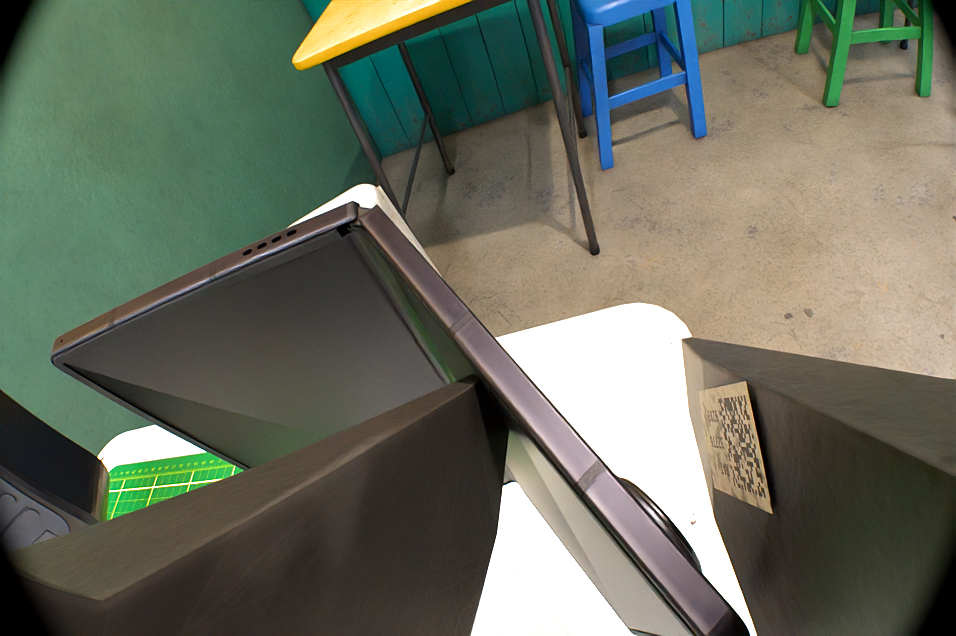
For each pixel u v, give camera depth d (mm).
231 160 1175
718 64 1641
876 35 1163
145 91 934
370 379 113
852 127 1256
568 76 1436
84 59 790
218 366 95
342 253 80
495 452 65
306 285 84
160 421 104
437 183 1823
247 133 1250
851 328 950
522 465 99
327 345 98
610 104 1392
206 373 96
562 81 1821
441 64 1787
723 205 1268
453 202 1715
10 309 618
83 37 788
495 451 65
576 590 236
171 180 979
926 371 836
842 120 1285
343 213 76
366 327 97
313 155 1557
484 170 1761
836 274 1032
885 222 1053
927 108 1190
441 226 1658
